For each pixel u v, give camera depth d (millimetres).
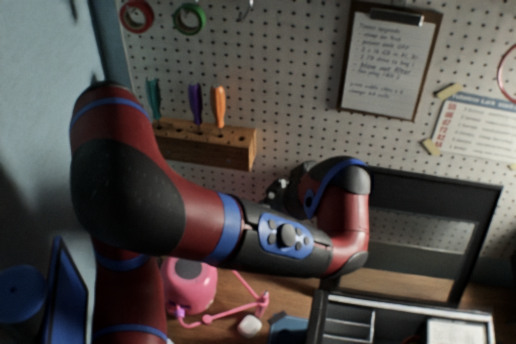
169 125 1007
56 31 784
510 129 857
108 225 439
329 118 940
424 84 833
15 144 723
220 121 945
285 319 1142
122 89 557
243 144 961
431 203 1015
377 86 858
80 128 505
